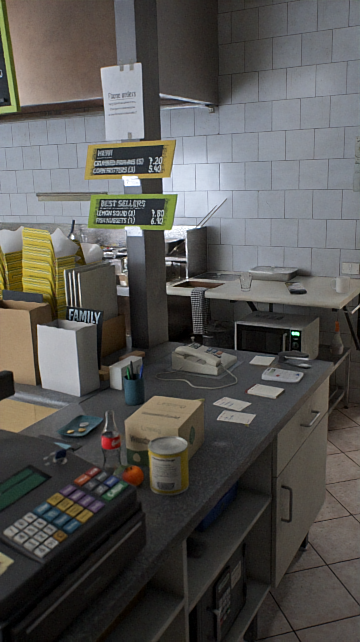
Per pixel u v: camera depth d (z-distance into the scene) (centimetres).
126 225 262.9
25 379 231.1
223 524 186.4
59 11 368.9
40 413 224.1
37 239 255.9
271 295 365.4
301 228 420.3
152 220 255.8
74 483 122.4
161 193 270.6
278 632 219.1
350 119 388.0
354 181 386.5
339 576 248.3
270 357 254.4
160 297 278.5
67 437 183.7
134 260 266.6
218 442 177.4
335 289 378.0
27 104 397.2
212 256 459.2
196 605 165.4
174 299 419.2
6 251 285.3
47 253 255.0
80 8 361.3
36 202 531.5
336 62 384.2
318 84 392.6
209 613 173.8
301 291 366.6
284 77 402.1
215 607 175.9
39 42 381.2
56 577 103.0
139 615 142.8
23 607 96.1
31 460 126.8
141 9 243.2
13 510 111.7
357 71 379.4
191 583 160.0
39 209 531.7
